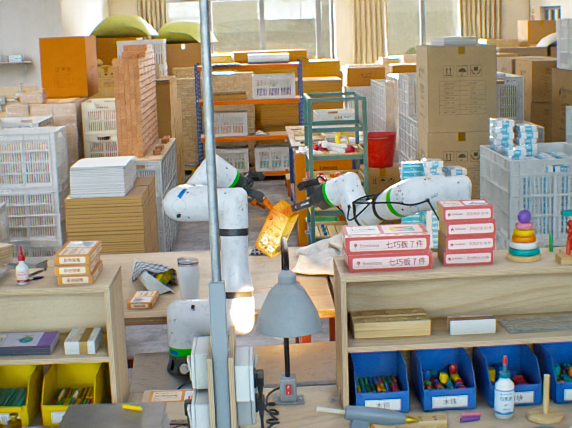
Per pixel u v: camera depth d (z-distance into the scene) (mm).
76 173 6789
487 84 6865
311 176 7548
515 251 2948
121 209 6826
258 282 4623
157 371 3741
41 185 7505
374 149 8275
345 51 17784
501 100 8325
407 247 2884
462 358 3088
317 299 4299
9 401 2971
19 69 13288
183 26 14486
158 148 8766
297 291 2634
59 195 7556
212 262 2326
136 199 6818
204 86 2261
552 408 2857
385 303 3124
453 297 3127
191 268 4214
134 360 3875
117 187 6803
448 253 2919
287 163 12866
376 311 3071
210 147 2281
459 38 7091
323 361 3793
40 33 13222
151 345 6285
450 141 6936
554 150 4980
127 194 6898
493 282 3123
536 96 9374
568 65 7279
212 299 2330
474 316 2984
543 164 4402
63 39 9745
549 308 3142
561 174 4411
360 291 3115
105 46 13954
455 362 3145
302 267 4720
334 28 17775
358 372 3141
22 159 7470
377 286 3114
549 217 4440
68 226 6833
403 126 9305
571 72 7096
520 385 2910
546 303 3139
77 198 6806
